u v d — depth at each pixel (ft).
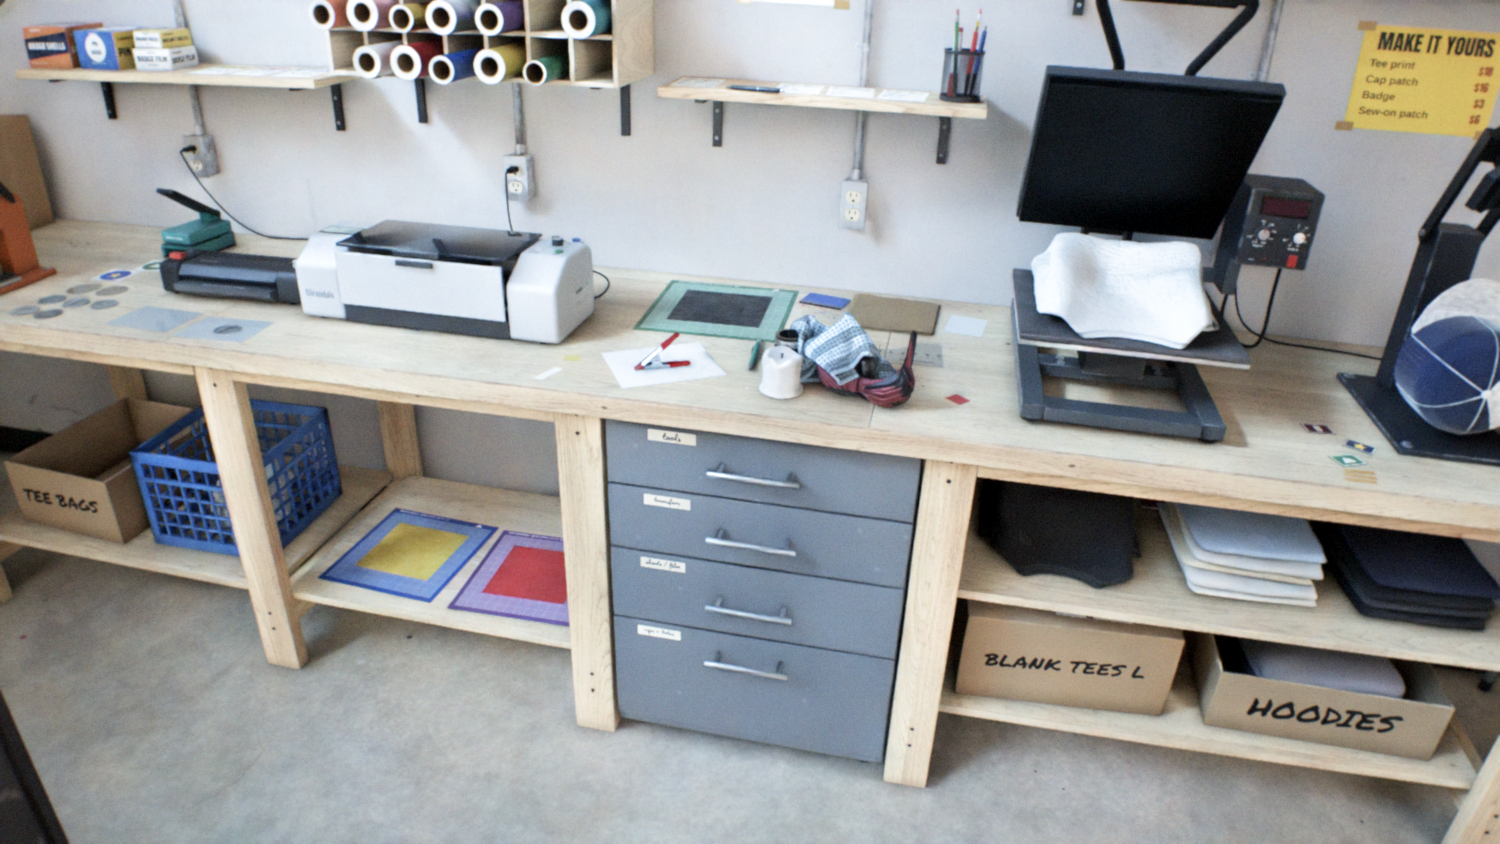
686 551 6.091
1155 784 6.615
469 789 6.403
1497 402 5.032
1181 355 5.178
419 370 5.824
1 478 9.700
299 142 7.847
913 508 5.618
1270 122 5.157
